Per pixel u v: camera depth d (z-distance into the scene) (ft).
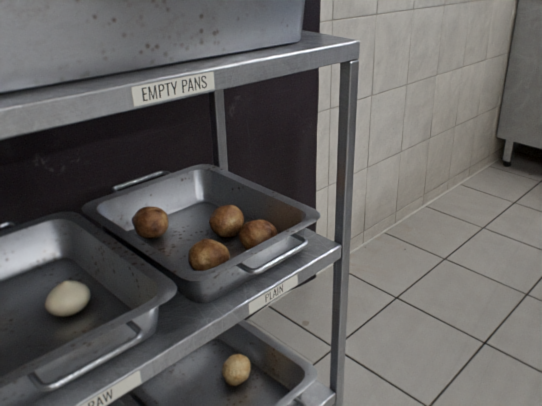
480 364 4.614
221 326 2.402
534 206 7.418
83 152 3.326
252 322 5.022
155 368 2.167
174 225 3.110
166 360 2.201
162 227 2.904
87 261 2.679
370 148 5.872
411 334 4.937
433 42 6.251
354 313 5.186
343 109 2.677
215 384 3.472
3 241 2.566
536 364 4.633
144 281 2.323
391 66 5.721
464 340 4.884
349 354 4.676
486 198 7.602
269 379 3.526
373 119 5.753
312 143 5.029
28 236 2.649
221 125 3.463
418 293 5.511
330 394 3.431
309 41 2.490
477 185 7.997
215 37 2.047
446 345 4.816
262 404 3.336
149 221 2.863
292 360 3.410
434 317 5.178
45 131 3.101
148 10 1.791
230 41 2.111
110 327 1.994
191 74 1.881
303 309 5.219
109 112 1.687
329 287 5.558
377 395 4.265
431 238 6.535
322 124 5.105
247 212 3.198
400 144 6.349
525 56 7.860
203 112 3.943
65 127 3.189
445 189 7.711
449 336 4.927
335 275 3.103
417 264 6.002
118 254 2.448
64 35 1.609
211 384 3.471
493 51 7.600
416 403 4.204
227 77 2.008
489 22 7.233
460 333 4.969
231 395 3.394
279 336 4.857
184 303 2.466
